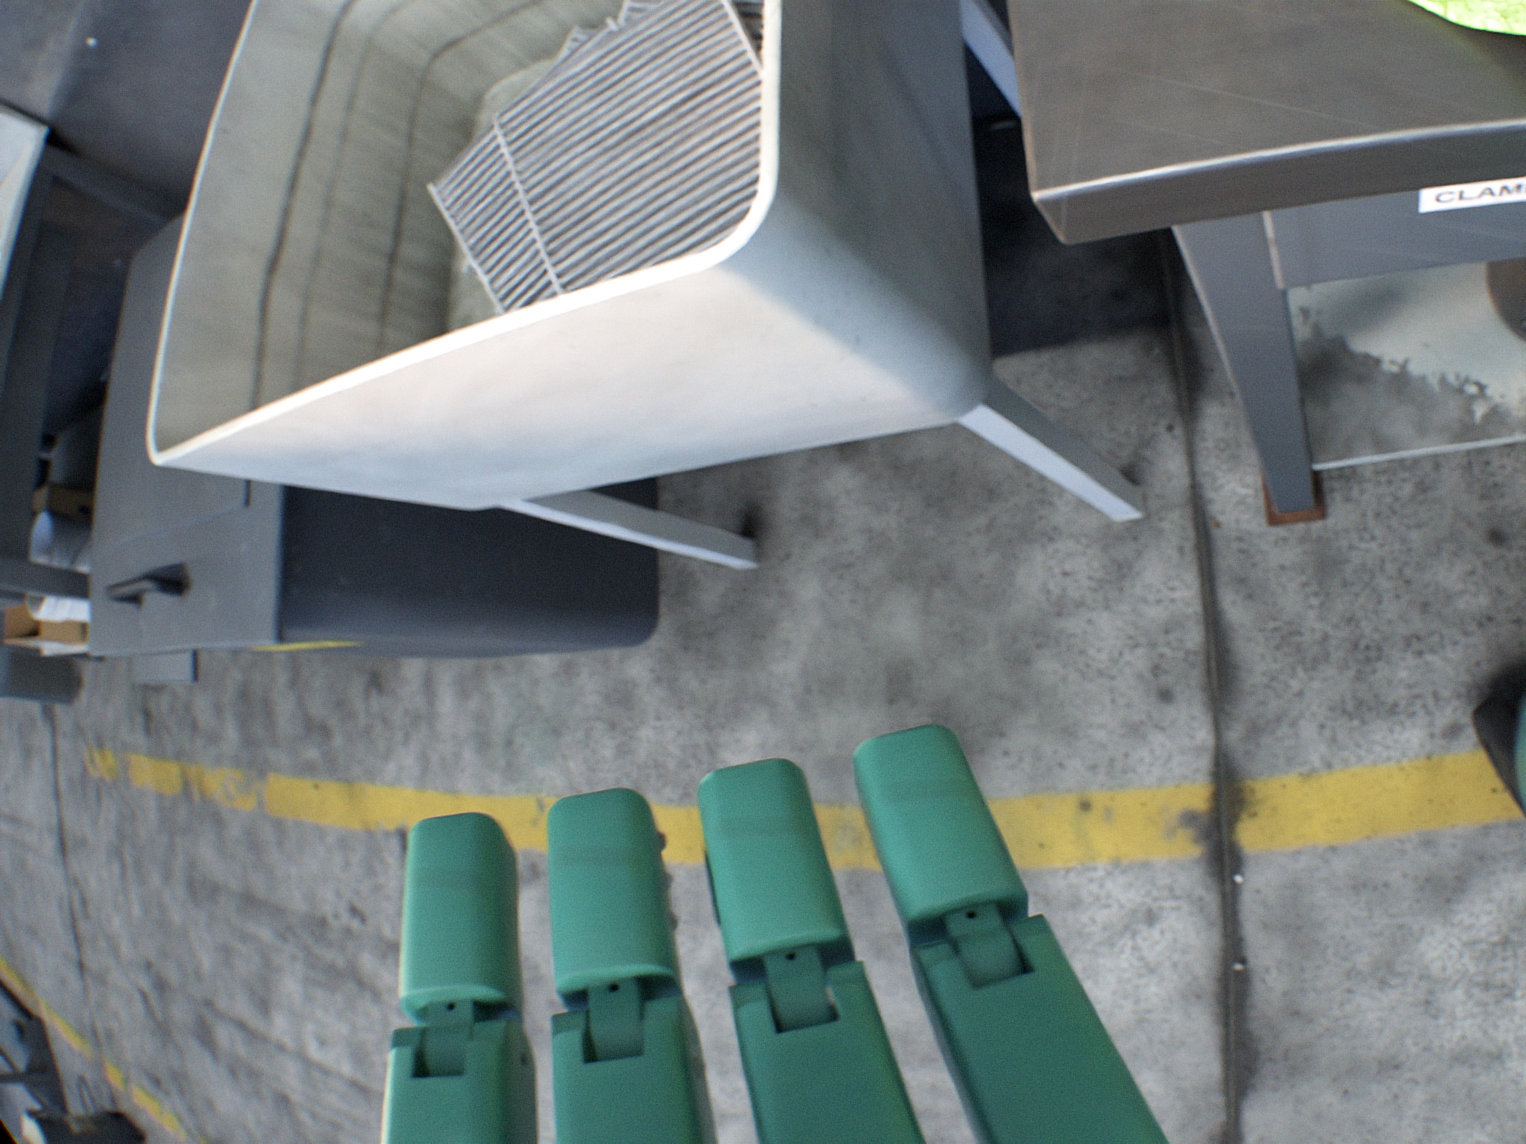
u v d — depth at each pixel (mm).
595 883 108
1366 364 948
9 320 862
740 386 581
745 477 1390
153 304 948
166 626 832
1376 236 404
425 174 868
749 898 107
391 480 714
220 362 644
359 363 785
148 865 1888
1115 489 1091
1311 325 972
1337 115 285
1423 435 918
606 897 107
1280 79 293
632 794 121
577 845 113
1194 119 301
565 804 119
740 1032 92
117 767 1998
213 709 1807
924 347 593
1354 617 1097
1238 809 1105
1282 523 1131
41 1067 2146
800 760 1296
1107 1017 1109
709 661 1364
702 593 1385
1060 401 1257
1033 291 1292
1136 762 1154
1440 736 1040
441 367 477
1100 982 1120
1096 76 314
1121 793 1154
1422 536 1084
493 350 465
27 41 715
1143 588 1185
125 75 872
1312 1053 1019
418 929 101
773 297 450
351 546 873
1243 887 1086
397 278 832
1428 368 925
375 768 1574
